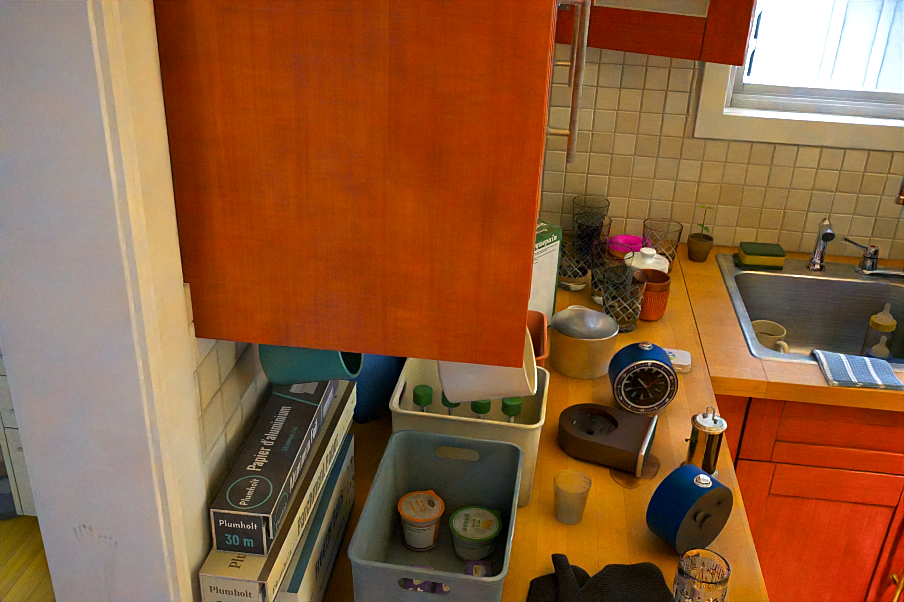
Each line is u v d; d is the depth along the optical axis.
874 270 2.081
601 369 1.621
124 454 0.812
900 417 1.675
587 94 2.090
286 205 0.799
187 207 0.812
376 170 0.774
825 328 2.110
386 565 0.971
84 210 0.706
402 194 0.781
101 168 0.688
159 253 0.755
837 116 2.077
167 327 0.785
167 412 0.808
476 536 1.163
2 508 2.609
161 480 0.827
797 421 1.713
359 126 0.759
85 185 0.696
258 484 0.930
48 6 0.637
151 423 0.799
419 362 1.385
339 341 0.855
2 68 0.662
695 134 2.094
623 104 2.091
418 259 0.807
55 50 0.651
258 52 0.741
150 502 0.834
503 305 0.817
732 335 1.796
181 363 0.820
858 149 2.074
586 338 1.709
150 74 0.704
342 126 0.760
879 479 1.740
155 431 0.802
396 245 0.804
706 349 1.740
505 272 0.802
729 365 1.687
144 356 0.768
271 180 0.790
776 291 2.089
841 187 2.115
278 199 0.798
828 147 2.080
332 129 0.763
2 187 0.706
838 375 1.655
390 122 0.754
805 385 1.635
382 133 0.759
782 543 1.844
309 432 1.030
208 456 0.941
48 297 0.747
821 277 2.066
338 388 1.208
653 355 1.483
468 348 0.842
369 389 1.358
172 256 0.776
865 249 2.073
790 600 1.908
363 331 0.847
